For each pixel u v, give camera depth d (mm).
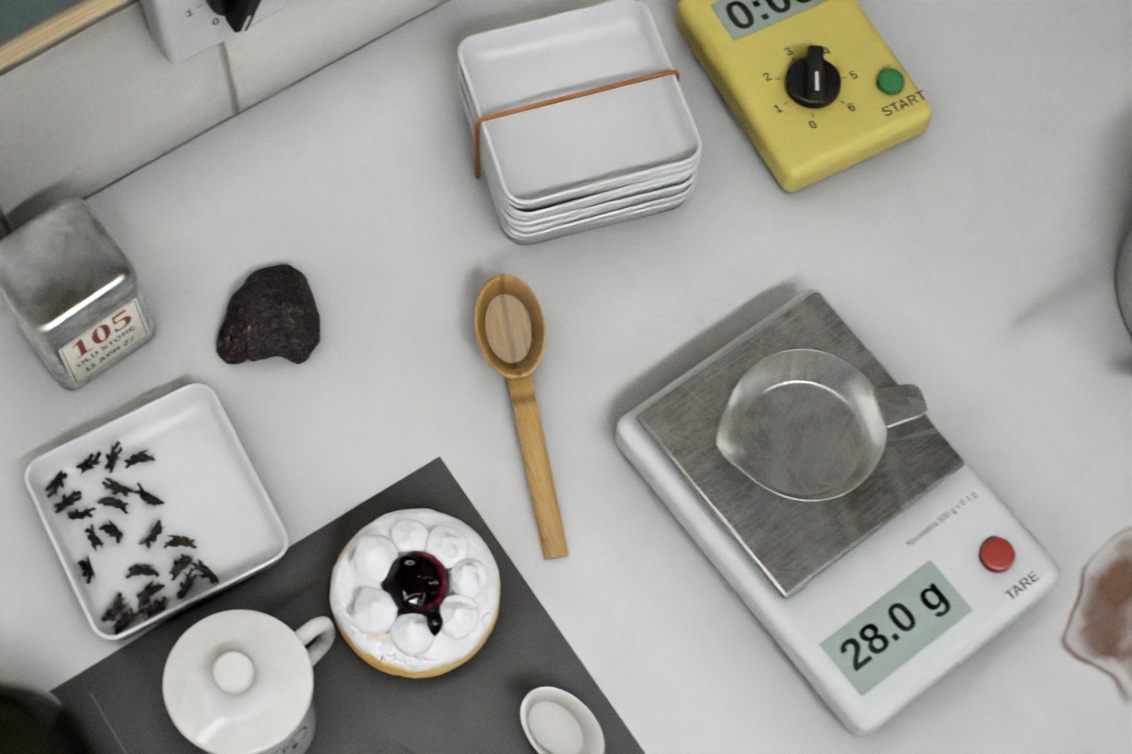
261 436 1075
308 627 971
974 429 1089
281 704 939
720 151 1157
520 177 1093
